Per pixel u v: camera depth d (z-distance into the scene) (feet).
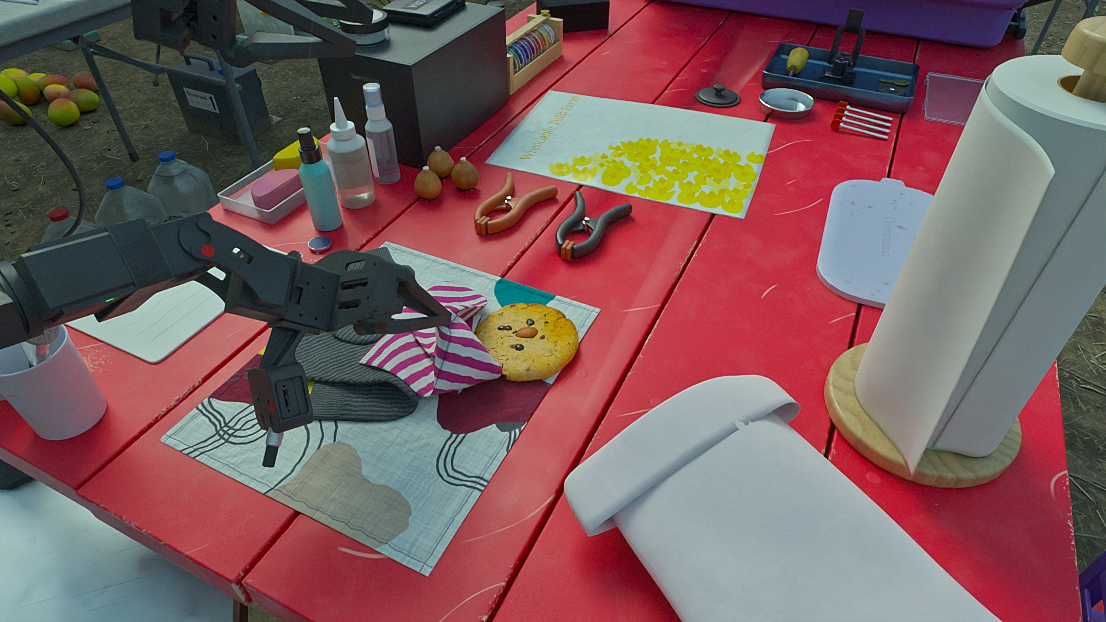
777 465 1.574
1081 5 12.175
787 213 2.736
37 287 1.177
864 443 1.813
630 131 3.269
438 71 2.851
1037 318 1.451
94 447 1.863
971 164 1.377
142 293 1.342
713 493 1.521
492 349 2.082
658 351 2.144
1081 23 1.257
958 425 1.700
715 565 1.444
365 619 1.510
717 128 3.293
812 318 2.262
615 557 1.621
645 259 2.505
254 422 1.924
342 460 1.826
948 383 1.521
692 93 3.600
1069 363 5.467
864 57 3.760
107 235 1.263
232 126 8.070
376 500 1.734
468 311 2.088
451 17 3.090
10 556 2.232
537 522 1.691
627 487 1.547
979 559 1.618
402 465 1.814
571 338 2.122
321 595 1.551
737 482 1.534
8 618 2.080
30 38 4.662
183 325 2.219
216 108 7.997
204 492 1.755
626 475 1.561
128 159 7.955
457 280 2.406
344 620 1.508
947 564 1.608
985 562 1.612
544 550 1.634
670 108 3.461
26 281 1.211
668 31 4.301
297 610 1.525
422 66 2.740
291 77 9.748
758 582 1.425
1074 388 5.265
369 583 1.572
